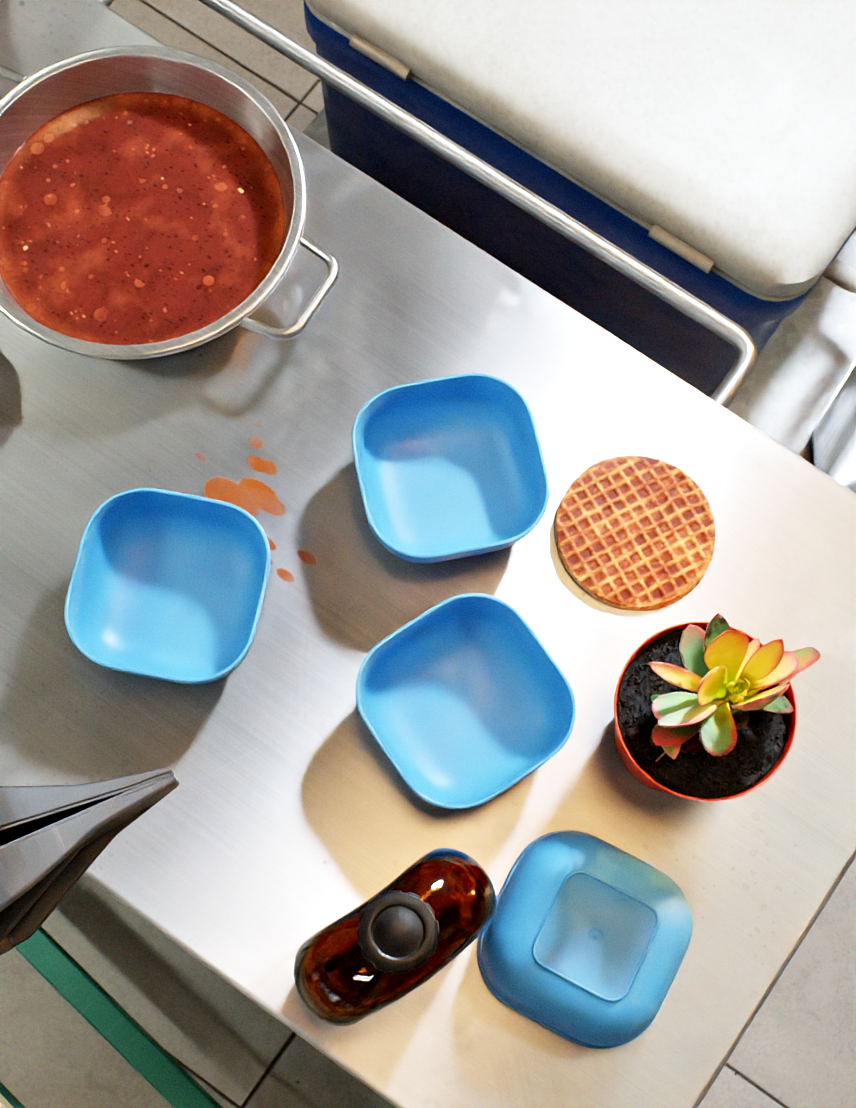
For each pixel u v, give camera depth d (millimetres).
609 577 848
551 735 816
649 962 759
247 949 798
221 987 1617
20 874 474
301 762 824
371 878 809
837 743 835
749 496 871
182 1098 1460
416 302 897
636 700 765
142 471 865
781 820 823
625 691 765
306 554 854
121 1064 1594
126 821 535
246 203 899
